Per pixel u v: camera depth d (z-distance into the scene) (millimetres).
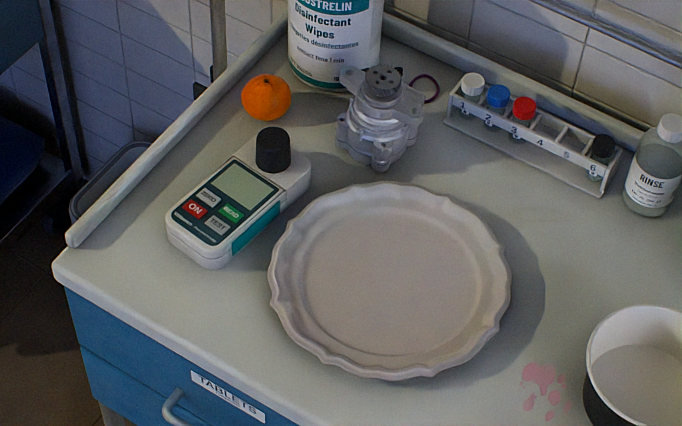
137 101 2099
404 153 1435
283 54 1528
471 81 1423
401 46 1547
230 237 1303
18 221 2222
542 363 1265
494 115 1418
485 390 1242
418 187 1375
